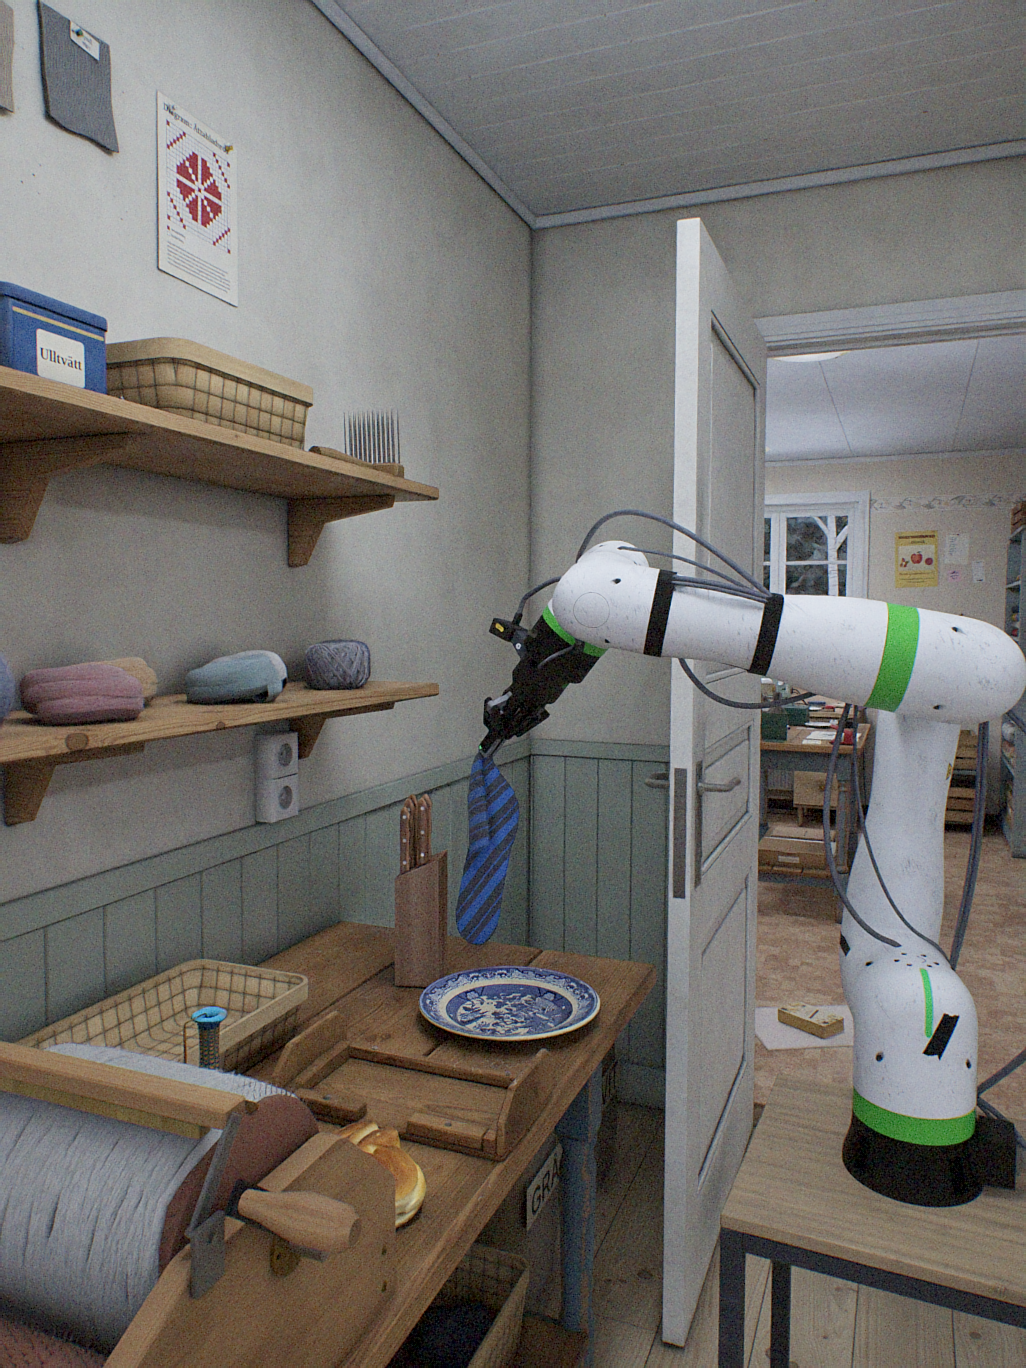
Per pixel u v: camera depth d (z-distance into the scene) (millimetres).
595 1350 1761
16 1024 1165
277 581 1622
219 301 1470
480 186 2328
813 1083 1372
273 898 1634
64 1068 667
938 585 6345
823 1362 1735
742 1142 2360
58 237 1193
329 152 1733
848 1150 1161
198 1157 632
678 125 2137
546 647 1311
